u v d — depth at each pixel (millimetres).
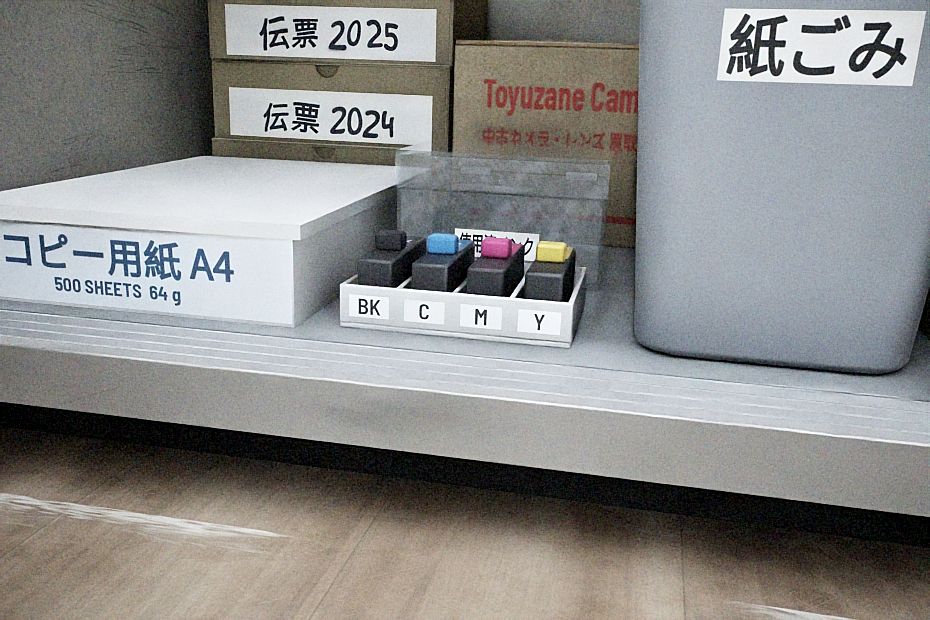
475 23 813
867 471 355
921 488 352
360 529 426
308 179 627
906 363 434
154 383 419
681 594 381
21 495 449
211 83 864
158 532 417
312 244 476
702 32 378
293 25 742
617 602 373
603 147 688
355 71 742
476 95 697
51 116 641
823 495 361
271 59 753
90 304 485
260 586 377
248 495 456
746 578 395
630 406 370
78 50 664
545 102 688
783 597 381
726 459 366
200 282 466
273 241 451
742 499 440
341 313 462
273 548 407
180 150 818
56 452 499
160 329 456
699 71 383
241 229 452
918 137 373
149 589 372
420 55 727
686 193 401
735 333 417
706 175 397
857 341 406
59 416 520
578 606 370
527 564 400
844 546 425
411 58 729
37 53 621
